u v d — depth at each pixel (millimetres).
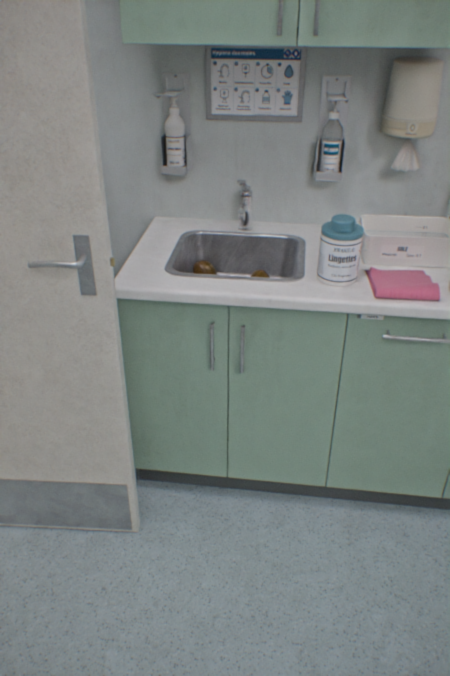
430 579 1888
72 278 1525
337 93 1893
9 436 1834
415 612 1790
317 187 2078
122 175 2148
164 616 1778
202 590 1853
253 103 1952
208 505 2150
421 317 1640
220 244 2085
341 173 1950
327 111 1938
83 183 1389
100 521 2017
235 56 1884
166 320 1790
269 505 2150
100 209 1421
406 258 1822
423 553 1973
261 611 1792
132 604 1812
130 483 1912
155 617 1775
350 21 1510
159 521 2087
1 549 1984
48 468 1898
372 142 1974
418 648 1694
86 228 1449
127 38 1601
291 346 1781
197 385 1906
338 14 1506
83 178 1383
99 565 1931
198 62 1914
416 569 1919
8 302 1576
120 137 2076
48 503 1985
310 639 1717
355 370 1796
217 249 2095
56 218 1440
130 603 1815
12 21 1216
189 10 1545
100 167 1387
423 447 1918
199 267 2043
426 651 1687
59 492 1953
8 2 1198
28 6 1199
